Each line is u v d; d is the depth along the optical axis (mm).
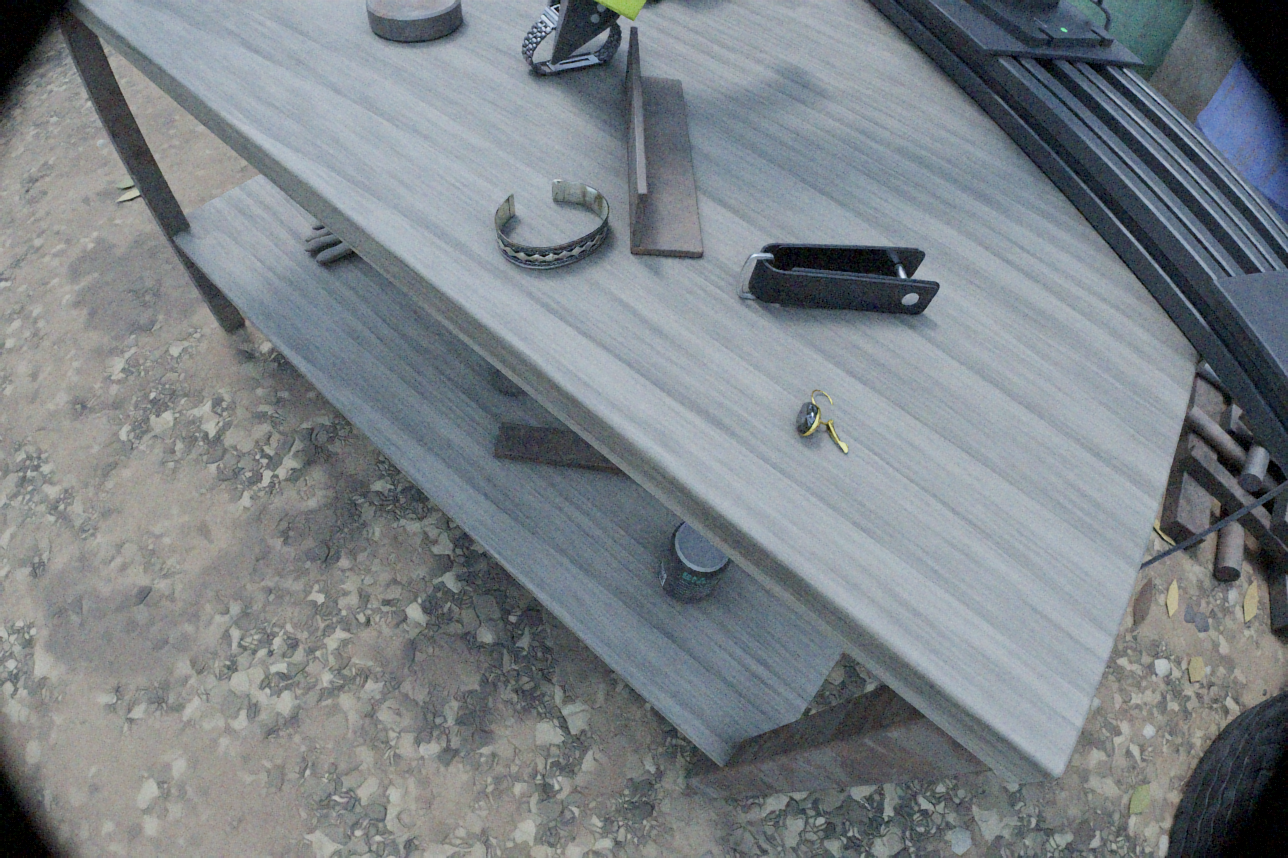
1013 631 249
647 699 660
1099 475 295
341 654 866
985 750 242
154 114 1474
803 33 506
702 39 479
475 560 960
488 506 747
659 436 280
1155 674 965
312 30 439
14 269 1165
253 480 987
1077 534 276
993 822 829
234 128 374
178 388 1060
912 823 822
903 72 491
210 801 743
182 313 1146
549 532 738
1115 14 1565
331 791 773
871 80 476
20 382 1028
